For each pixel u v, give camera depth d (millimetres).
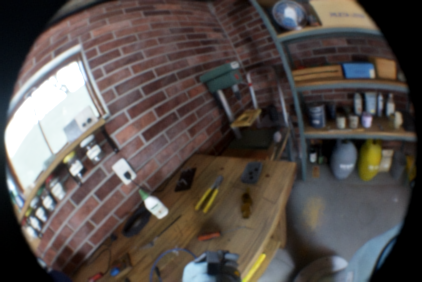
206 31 921
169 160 769
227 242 310
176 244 358
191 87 862
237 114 1213
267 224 306
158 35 639
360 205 596
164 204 564
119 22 431
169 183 701
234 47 1185
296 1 470
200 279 102
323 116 820
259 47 1043
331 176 1050
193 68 856
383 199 402
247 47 1108
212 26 969
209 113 982
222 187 511
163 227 443
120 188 565
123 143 585
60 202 313
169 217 480
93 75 426
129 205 589
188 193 566
